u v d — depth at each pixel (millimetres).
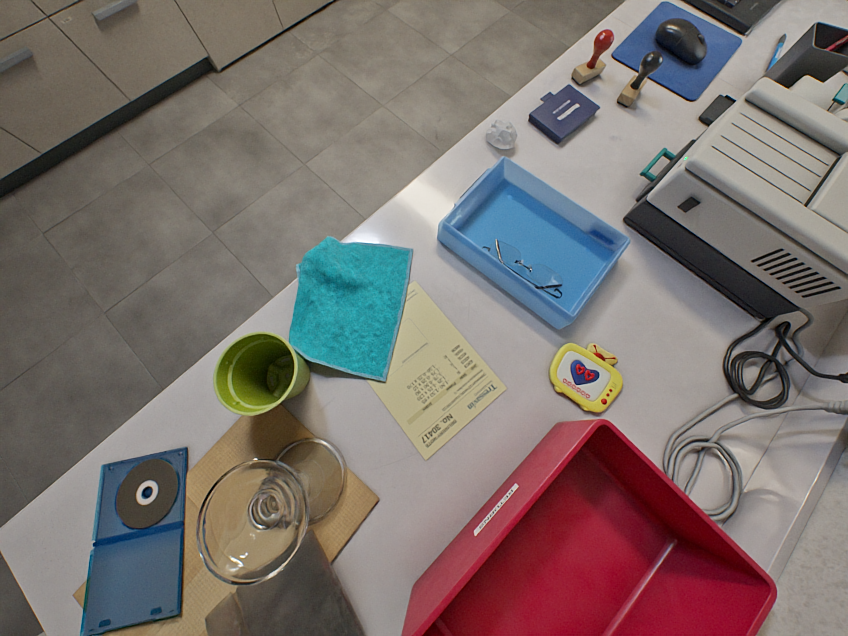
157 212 1502
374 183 1569
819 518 312
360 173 1585
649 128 540
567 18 1952
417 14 1943
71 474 371
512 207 481
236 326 1343
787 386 399
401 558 351
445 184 500
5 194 1514
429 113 1709
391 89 1756
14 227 1468
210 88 1740
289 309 435
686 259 451
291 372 405
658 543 354
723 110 546
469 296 445
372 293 439
